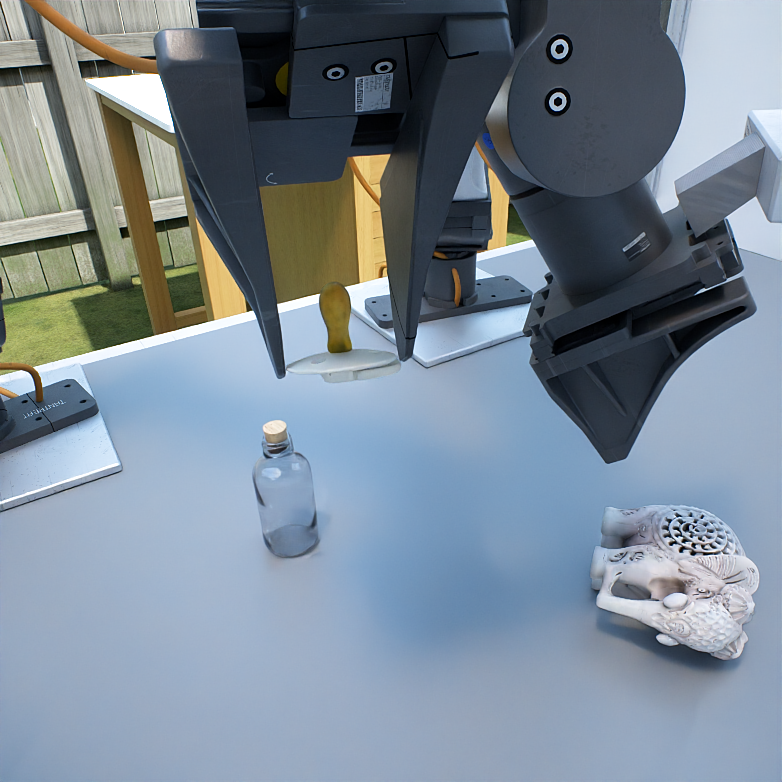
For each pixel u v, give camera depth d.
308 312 0.801
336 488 0.517
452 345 0.699
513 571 0.439
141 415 0.613
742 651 0.381
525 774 0.325
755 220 0.925
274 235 2.256
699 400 0.612
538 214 0.290
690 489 0.505
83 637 0.401
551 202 0.282
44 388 0.623
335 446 0.564
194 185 0.231
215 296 1.481
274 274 2.380
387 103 0.215
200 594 0.428
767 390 0.624
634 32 0.197
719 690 0.361
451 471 0.531
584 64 0.200
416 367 0.678
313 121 0.219
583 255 0.290
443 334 0.721
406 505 0.498
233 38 0.162
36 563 0.455
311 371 0.230
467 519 0.483
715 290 0.284
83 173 2.623
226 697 0.365
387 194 0.256
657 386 0.312
